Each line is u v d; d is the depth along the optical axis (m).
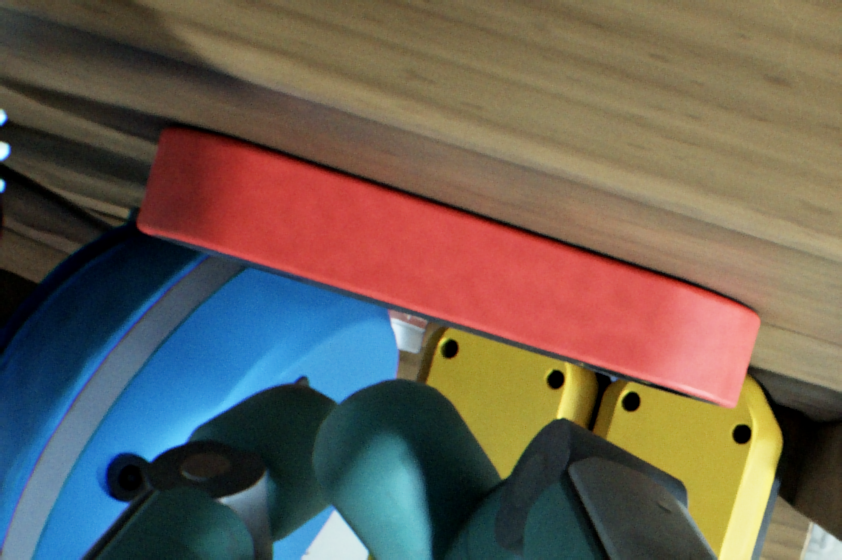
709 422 0.458
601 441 0.170
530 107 0.182
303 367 0.361
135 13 0.179
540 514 0.160
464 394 0.472
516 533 0.166
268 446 0.204
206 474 0.196
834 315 0.255
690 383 0.271
